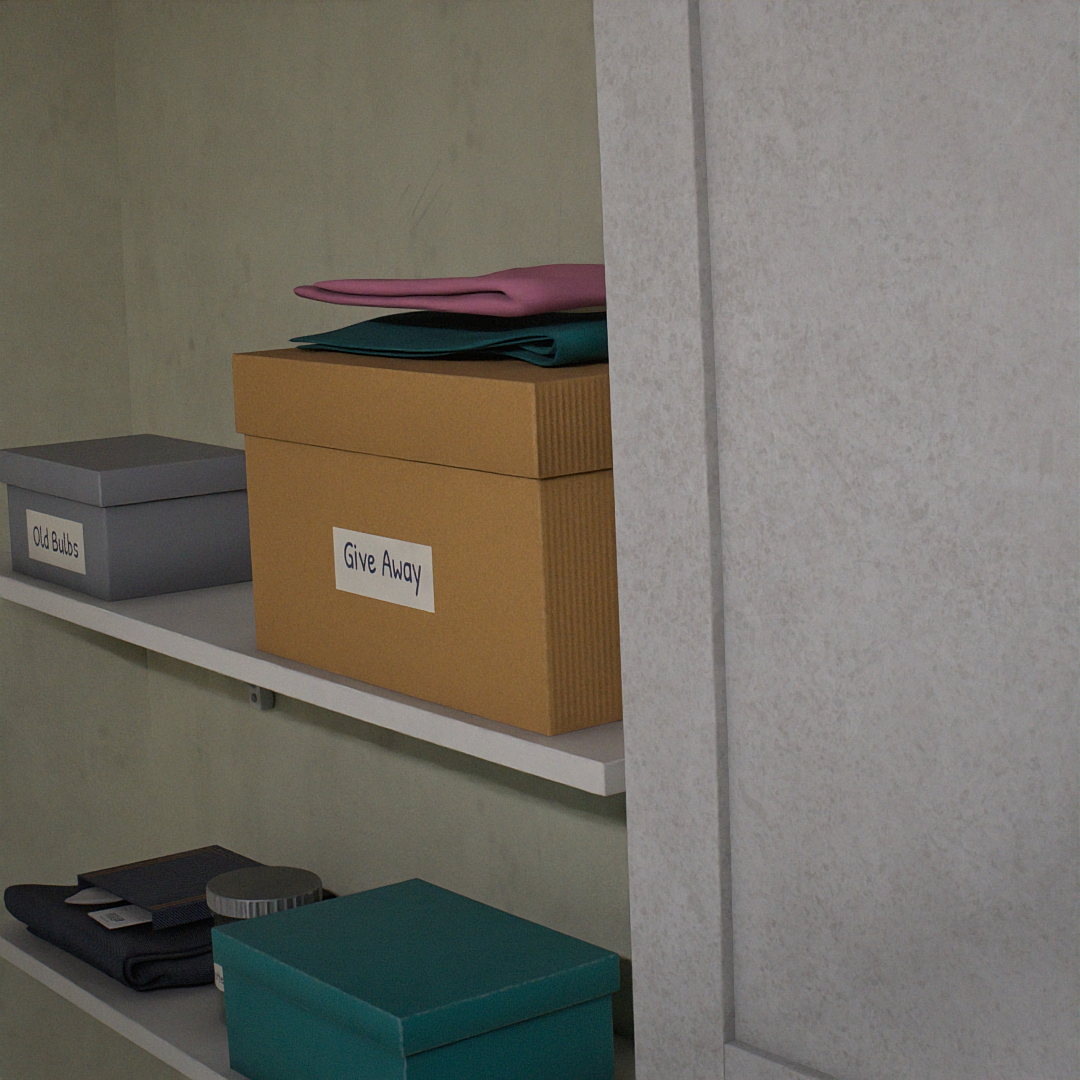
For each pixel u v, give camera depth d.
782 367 1.047
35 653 2.179
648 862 1.124
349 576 1.446
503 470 1.301
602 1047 1.521
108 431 2.232
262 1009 1.567
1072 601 0.910
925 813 0.979
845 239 1.011
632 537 1.126
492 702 1.326
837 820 1.025
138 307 2.225
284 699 2.032
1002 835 0.943
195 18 2.110
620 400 1.130
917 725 0.983
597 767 1.224
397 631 1.405
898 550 0.990
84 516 1.761
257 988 1.571
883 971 1.002
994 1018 0.946
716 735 1.081
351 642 1.448
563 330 1.343
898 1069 0.994
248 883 1.716
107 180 2.239
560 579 1.290
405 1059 1.426
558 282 1.338
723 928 1.082
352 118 1.901
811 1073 1.034
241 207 2.054
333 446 1.447
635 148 1.114
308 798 2.007
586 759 1.232
